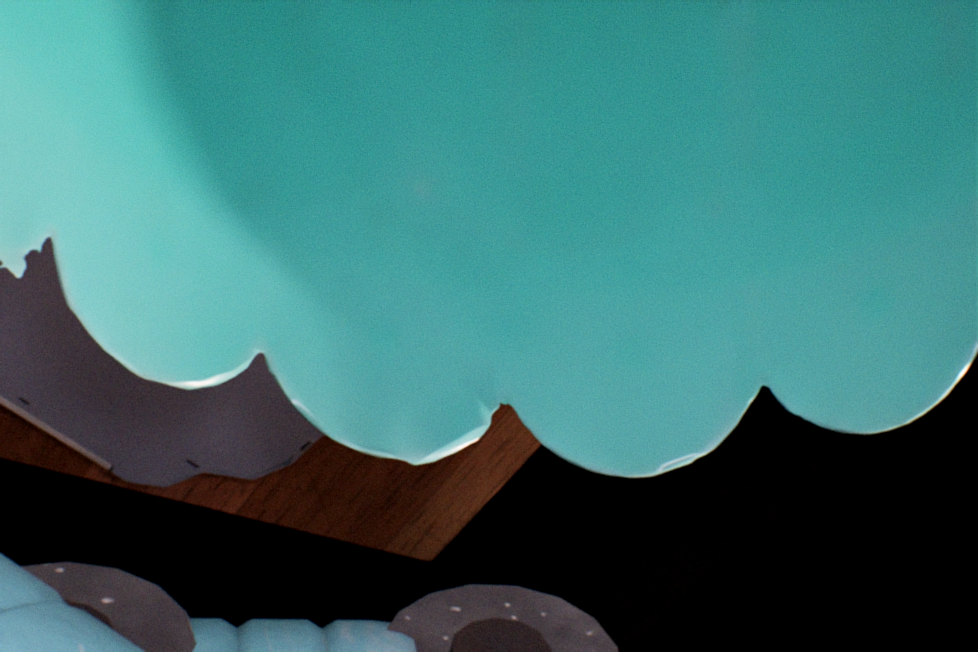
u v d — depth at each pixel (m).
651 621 2.655
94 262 0.361
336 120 0.406
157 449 0.579
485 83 0.420
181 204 0.379
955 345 0.368
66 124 0.363
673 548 2.526
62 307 0.532
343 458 0.615
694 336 0.393
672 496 2.454
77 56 0.369
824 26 0.412
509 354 0.394
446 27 0.424
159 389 0.558
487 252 0.403
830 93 0.405
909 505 2.455
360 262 0.395
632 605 2.625
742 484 2.423
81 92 0.368
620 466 0.385
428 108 0.414
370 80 0.413
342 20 0.416
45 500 2.442
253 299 0.381
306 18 0.412
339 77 0.410
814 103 0.406
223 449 0.579
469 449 0.612
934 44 0.395
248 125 0.395
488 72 0.421
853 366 0.379
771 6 0.420
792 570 2.562
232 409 0.565
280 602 2.615
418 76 0.417
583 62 0.423
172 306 0.370
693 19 0.424
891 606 2.625
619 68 0.422
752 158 0.406
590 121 0.417
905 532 2.498
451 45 0.422
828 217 0.394
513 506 2.458
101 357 0.548
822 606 2.624
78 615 0.113
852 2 0.411
